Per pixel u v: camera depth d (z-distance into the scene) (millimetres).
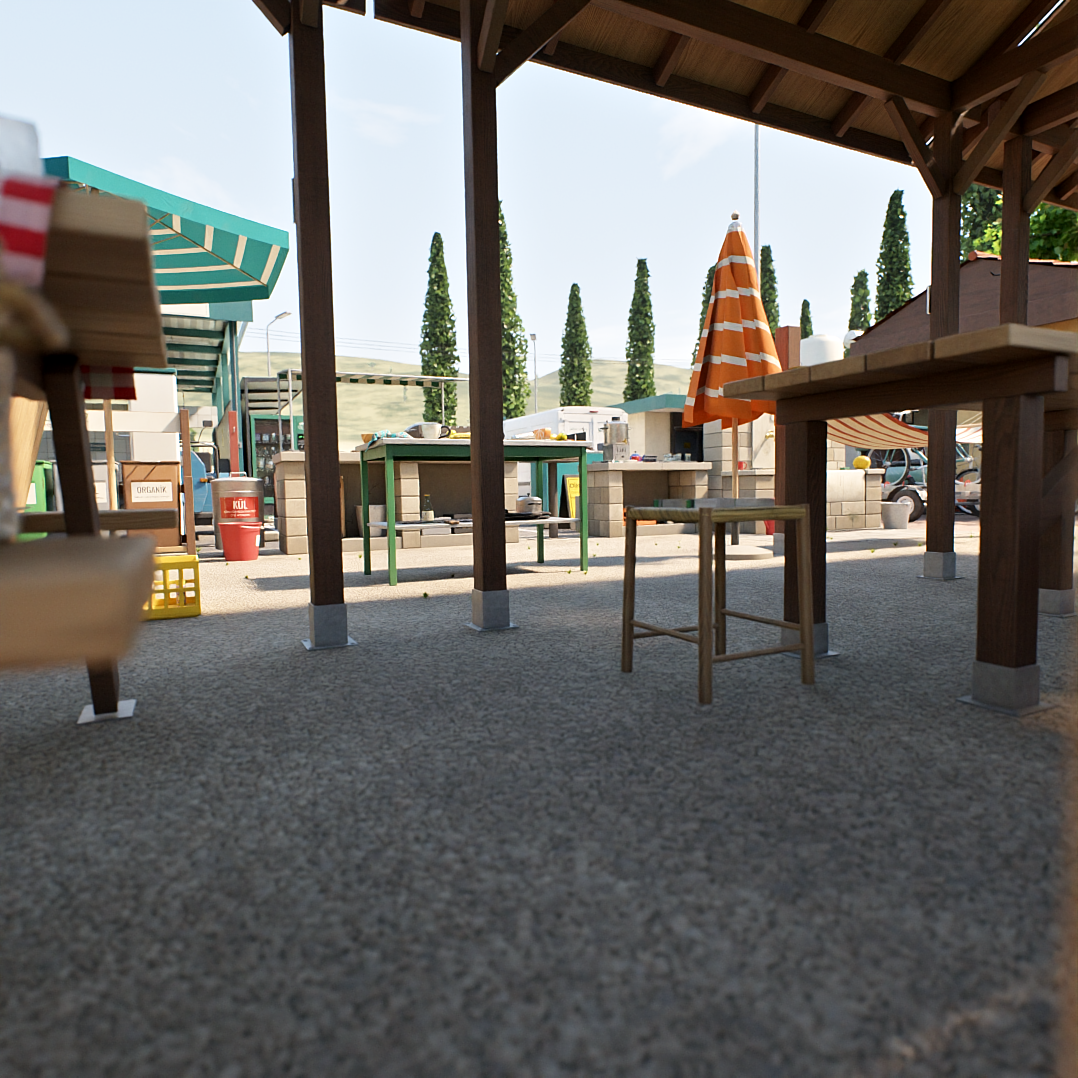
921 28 3015
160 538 5246
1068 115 3369
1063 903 785
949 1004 636
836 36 3049
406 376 9191
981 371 1482
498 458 2391
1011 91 3486
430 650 2100
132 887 852
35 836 985
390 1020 629
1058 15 3203
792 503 1938
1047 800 1039
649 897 811
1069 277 9557
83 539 478
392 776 1171
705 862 884
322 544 2152
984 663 1482
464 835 965
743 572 3870
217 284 4690
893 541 5358
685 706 1517
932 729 1347
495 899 813
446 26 2594
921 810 1014
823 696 1570
